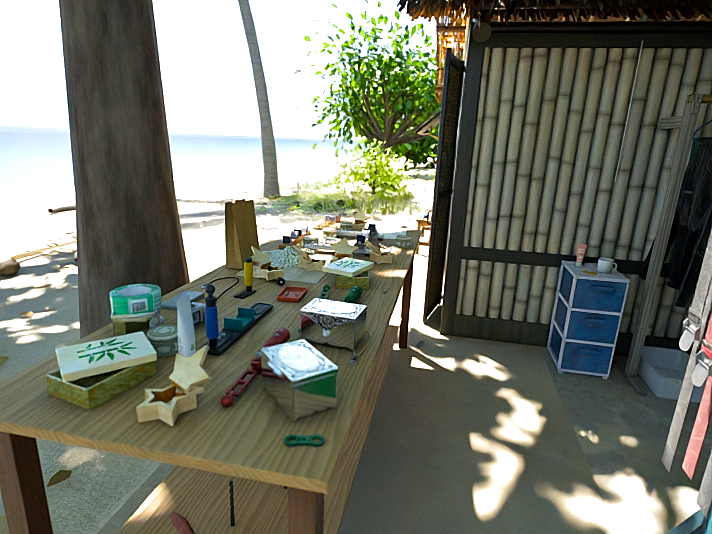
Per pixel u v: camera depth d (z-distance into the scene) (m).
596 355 2.711
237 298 1.552
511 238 3.025
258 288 1.663
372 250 2.107
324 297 1.598
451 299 3.207
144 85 2.187
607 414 2.385
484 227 3.110
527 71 2.743
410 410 2.346
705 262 1.121
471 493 1.805
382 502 1.741
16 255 4.929
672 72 2.598
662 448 2.129
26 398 0.931
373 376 2.230
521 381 2.685
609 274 2.664
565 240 2.957
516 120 2.824
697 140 2.476
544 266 3.027
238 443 0.823
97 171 2.187
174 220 2.465
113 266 2.295
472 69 2.792
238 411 0.918
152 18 2.227
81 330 2.502
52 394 0.941
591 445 2.129
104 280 2.317
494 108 2.832
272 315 1.418
